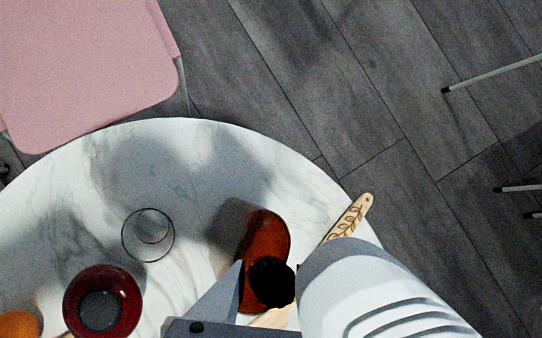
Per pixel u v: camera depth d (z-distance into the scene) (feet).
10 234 1.423
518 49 4.269
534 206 4.158
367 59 4.138
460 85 3.962
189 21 4.031
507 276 4.084
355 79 4.114
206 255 1.467
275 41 4.081
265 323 1.440
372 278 0.221
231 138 1.504
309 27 4.117
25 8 2.396
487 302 4.050
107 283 1.192
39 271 1.422
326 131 4.053
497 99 4.211
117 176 1.464
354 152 4.059
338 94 4.090
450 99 4.173
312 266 0.262
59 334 1.412
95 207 1.451
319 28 4.124
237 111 4.002
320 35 4.120
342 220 1.473
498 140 4.180
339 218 1.513
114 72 2.408
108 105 2.391
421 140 4.119
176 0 4.036
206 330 0.472
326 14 4.141
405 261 4.018
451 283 4.036
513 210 4.138
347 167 4.043
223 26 4.053
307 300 0.239
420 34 4.200
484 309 4.042
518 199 4.150
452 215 4.087
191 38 4.020
